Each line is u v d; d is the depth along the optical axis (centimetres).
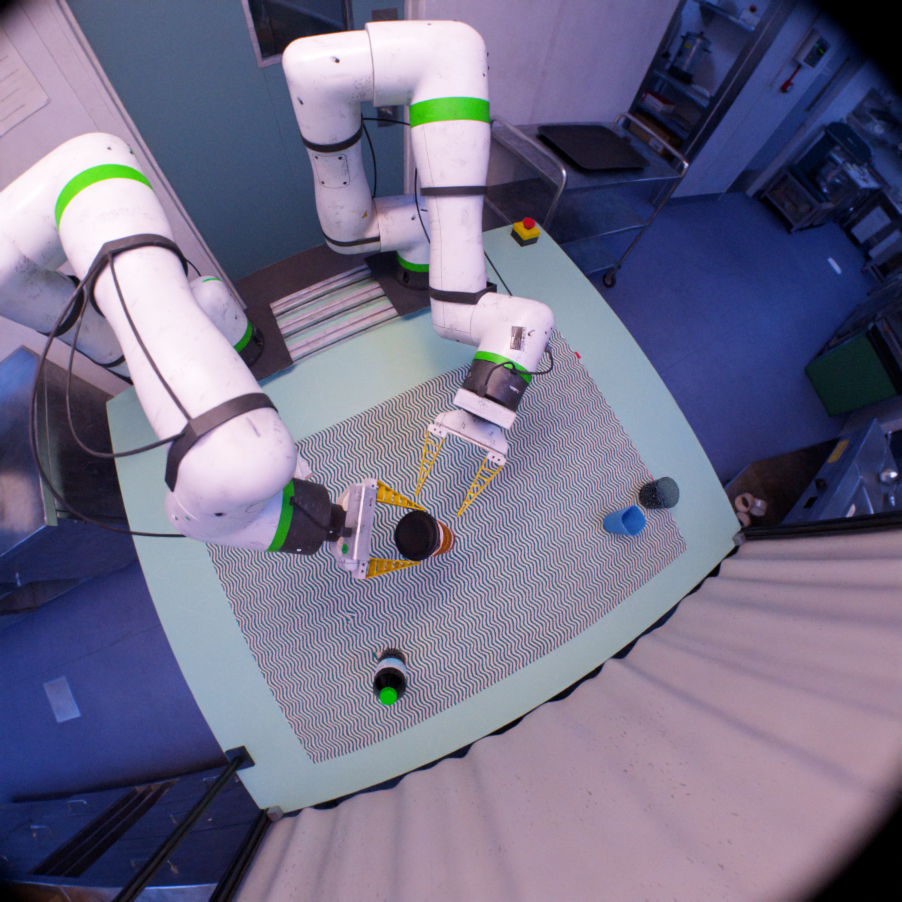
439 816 47.1
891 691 17.3
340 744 65.1
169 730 119.8
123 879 37.6
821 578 44.9
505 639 72.7
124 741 115.2
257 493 25.2
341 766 63.6
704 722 37.3
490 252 101.1
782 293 203.8
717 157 169.0
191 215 100.7
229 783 89.4
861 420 155.5
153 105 60.1
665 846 22.6
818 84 101.5
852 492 65.5
